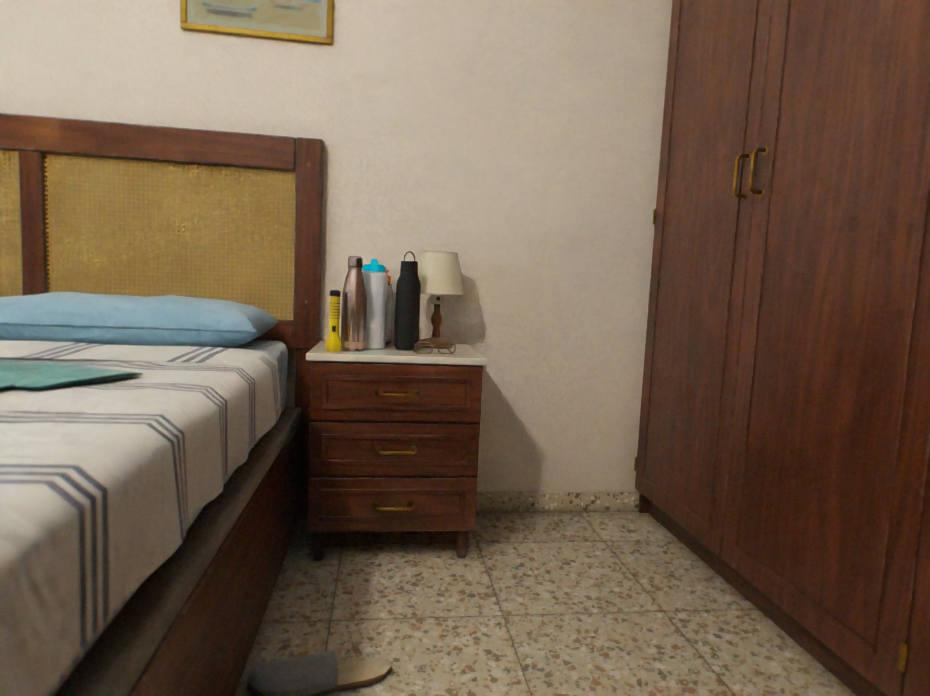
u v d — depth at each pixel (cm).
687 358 178.1
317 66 184.6
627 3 195.0
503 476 205.9
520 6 190.7
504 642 130.7
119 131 175.0
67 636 48.9
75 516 49.7
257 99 183.4
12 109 175.1
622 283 204.4
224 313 146.3
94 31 175.8
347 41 185.0
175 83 179.9
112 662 61.3
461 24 188.9
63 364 111.1
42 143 172.8
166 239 181.5
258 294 186.7
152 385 93.1
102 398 81.5
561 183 198.2
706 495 165.6
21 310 137.9
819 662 129.0
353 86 186.6
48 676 45.8
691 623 142.0
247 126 183.8
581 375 205.9
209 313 145.1
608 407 208.4
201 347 137.8
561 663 124.4
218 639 97.0
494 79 192.0
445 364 159.5
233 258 184.6
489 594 150.8
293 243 186.5
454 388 160.5
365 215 191.0
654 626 139.9
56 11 174.0
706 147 171.6
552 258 200.4
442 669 120.6
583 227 200.7
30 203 174.1
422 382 159.2
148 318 142.3
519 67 192.6
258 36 180.5
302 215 184.0
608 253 202.7
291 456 170.0
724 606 150.6
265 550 135.1
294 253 185.0
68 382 89.1
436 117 190.8
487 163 194.4
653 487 197.4
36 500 47.4
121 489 58.3
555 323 202.8
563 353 204.2
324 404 156.0
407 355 159.4
